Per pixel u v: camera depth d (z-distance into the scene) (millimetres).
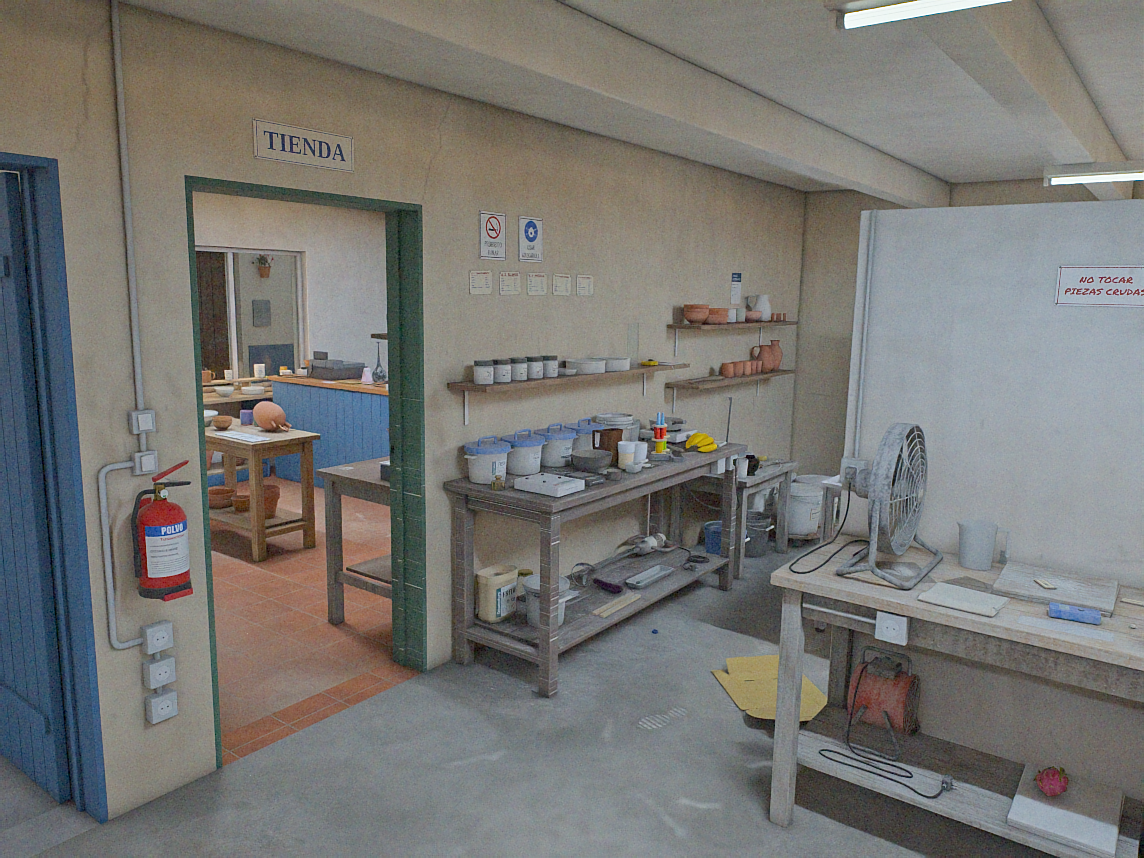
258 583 4881
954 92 3363
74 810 2749
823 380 6744
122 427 2600
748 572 5229
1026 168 5269
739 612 4568
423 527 3684
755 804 2847
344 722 3336
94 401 2525
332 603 4292
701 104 3082
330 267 8372
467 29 2116
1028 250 2617
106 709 2656
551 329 4252
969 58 2143
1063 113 2883
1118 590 2486
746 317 5741
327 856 2549
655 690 3652
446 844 2613
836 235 6546
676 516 5301
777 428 6710
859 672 2824
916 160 5039
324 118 3057
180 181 2661
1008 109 2709
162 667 2742
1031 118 2836
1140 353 2475
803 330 6794
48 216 2397
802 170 4101
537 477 3658
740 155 4972
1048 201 5668
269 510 5487
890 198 5191
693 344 5454
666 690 3654
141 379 2612
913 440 2761
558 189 4175
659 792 2906
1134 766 2609
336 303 8477
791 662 2642
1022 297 2642
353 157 3172
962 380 2776
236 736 3218
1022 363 2664
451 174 3588
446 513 3789
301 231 8063
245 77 2797
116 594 2641
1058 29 2560
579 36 2475
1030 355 2648
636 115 2901
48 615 2675
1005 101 2600
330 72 3056
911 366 2867
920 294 2823
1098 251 2508
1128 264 2467
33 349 2840
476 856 2561
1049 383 2625
